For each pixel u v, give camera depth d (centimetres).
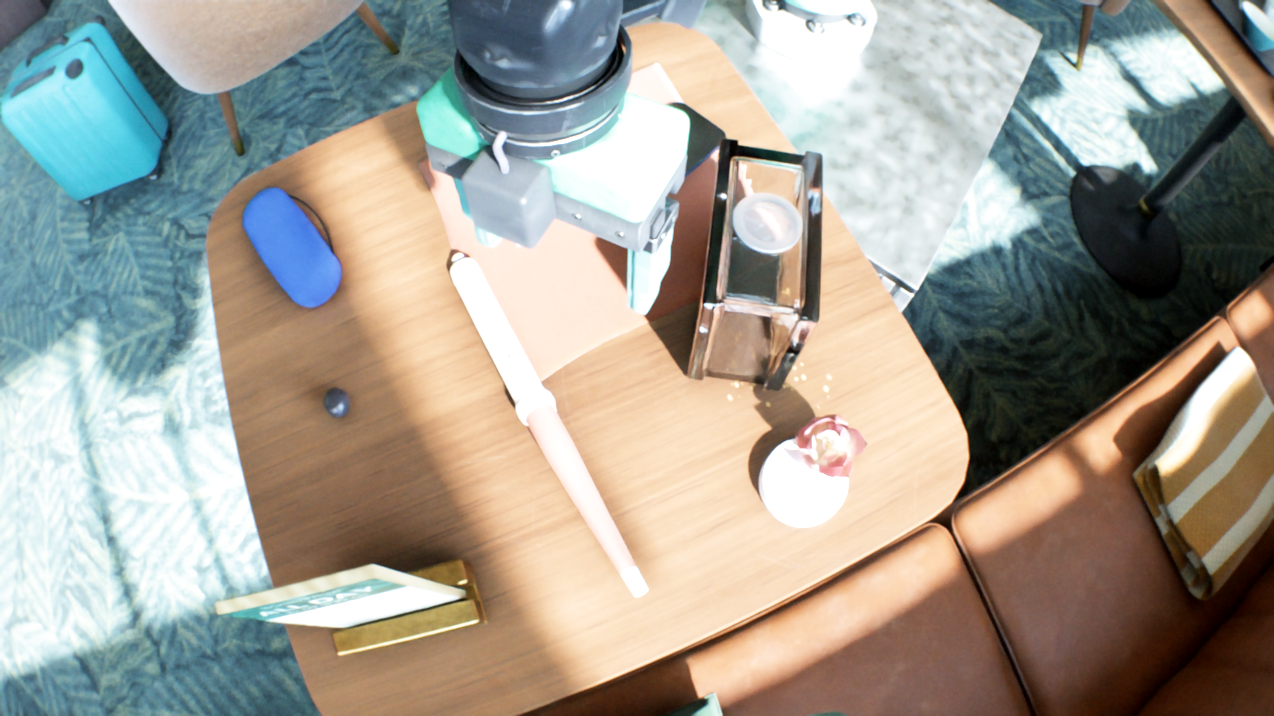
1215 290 151.0
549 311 62.4
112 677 110.4
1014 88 84.0
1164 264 150.7
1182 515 80.1
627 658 51.8
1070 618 79.2
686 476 57.3
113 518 124.4
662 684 77.7
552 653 51.8
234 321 61.9
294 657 116.7
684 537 55.4
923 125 80.2
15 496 123.9
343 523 55.1
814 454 54.0
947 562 83.2
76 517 123.6
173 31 113.5
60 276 148.0
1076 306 147.2
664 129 27.3
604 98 24.5
